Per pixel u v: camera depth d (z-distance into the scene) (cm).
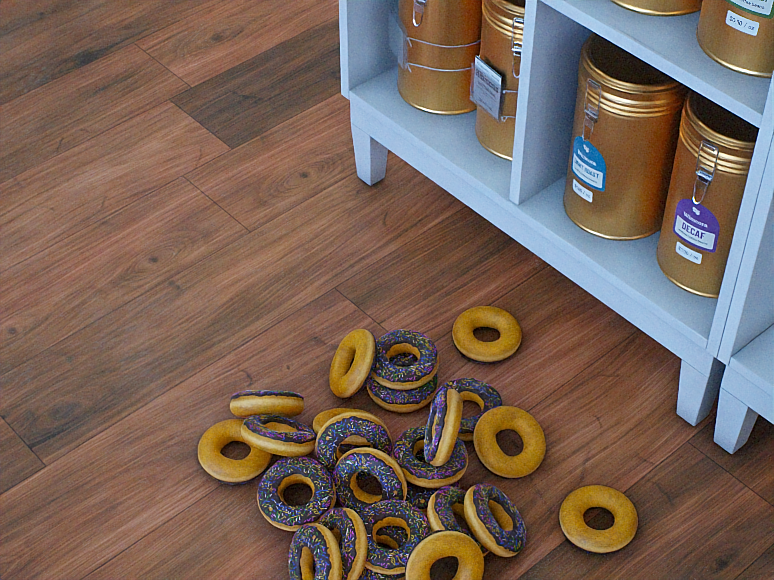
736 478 194.8
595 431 200.7
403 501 183.7
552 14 183.9
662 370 208.9
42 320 215.9
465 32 209.1
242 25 271.4
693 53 168.0
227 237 229.2
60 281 221.9
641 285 193.4
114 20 272.6
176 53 265.0
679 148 182.2
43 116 251.5
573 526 185.2
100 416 202.5
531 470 193.5
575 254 199.2
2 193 236.7
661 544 187.1
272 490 185.6
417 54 213.7
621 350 211.7
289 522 183.1
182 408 203.6
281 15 273.8
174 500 192.0
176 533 188.2
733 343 182.3
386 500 184.1
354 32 217.6
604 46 187.0
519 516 186.8
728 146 173.4
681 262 190.2
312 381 207.3
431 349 203.3
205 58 263.8
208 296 219.6
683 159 181.2
